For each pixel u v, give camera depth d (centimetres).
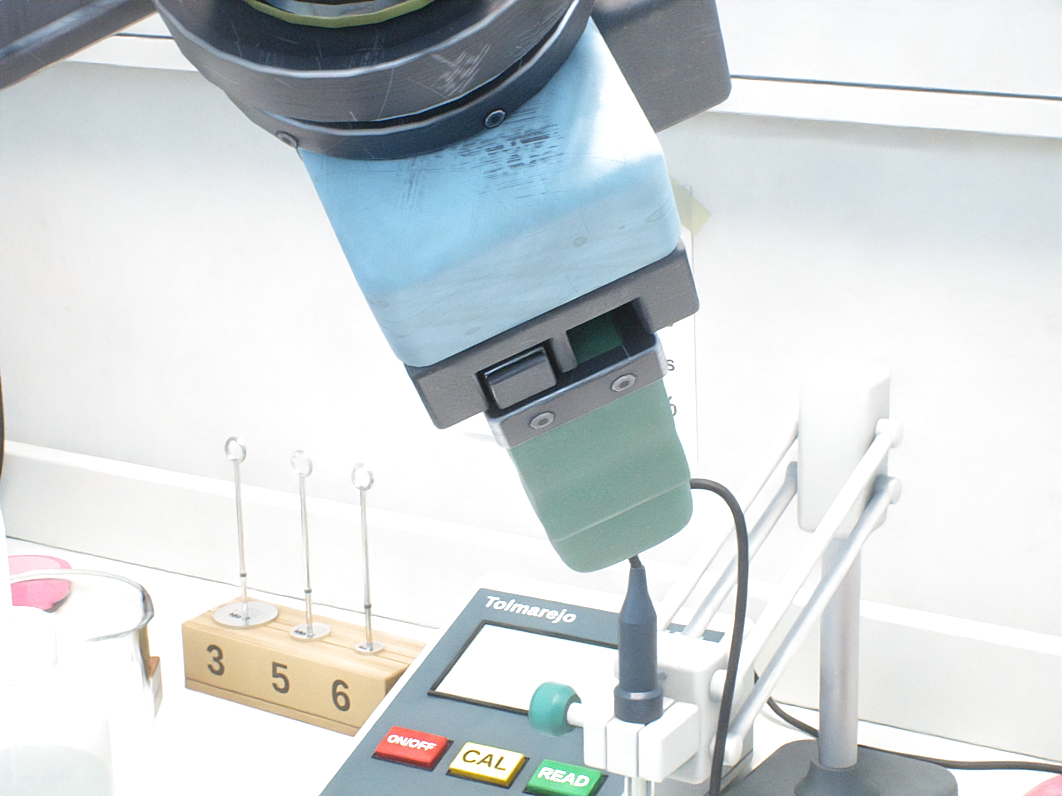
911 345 117.0
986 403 115.7
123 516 143.1
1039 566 116.5
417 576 132.4
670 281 37.5
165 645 131.5
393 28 33.3
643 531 45.2
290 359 138.0
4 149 145.5
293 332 137.3
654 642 88.0
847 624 105.0
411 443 134.9
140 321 143.4
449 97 33.5
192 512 140.1
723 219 120.6
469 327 36.2
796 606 119.9
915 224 115.2
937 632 116.1
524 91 34.8
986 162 112.4
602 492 42.4
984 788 112.2
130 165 140.5
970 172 113.0
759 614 121.2
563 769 104.3
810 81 111.6
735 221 120.3
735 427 123.5
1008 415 115.2
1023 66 105.6
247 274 138.0
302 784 114.2
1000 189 112.4
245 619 124.3
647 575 124.2
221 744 118.8
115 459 147.5
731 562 100.4
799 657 120.6
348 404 136.6
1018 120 106.3
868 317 117.8
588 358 38.8
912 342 116.9
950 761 114.2
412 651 120.1
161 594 139.0
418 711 110.1
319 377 137.2
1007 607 118.0
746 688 112.3
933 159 113.8
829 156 116.6
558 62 35.1
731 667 86.4
